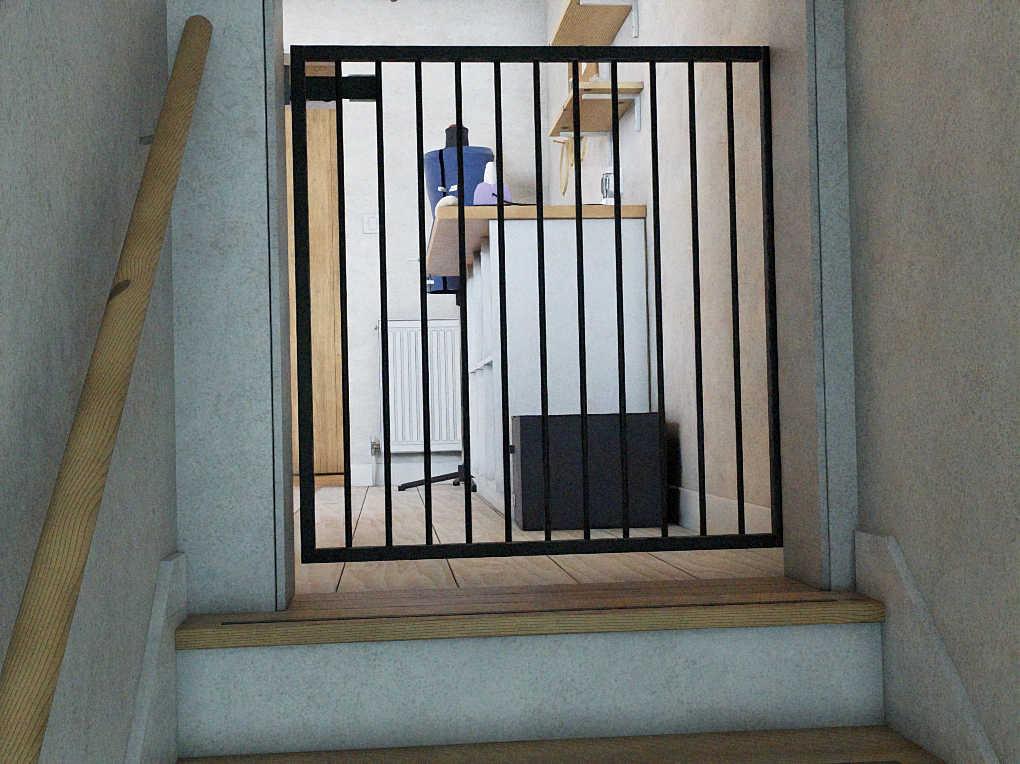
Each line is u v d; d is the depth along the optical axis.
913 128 1.891
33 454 1.232
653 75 2.354
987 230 1.667
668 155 3.508
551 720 1.961
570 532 3.318
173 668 1.878
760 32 2.639
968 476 1.736
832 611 1.984
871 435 2.079
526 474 3.382
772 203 2.362
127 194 1.710
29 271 1.233
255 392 2.060
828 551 2.137
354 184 5.972
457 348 5.910
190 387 2.051
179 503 2.046
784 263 2.294
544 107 6.062
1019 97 1.578
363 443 5.948
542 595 2.158
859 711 2.005
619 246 2.341
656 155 2.352
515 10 6.060
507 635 1.938
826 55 2.159
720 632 1.988
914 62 1.883
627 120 4.083
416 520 3.835
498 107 2.326
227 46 2.069
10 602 1.149
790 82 2.241
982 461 1.695
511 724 1.955
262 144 2.071
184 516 2.046
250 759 1.887
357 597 2.190
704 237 3.132
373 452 5.877
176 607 1.914
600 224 3.806
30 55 1.256
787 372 2.290
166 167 1.595
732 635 1.989
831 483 2.143
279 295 2.065
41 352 1.268
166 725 1.813
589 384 3.792
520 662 1.959
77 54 1.450
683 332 3.375
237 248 2.063
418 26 6.017
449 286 5.433
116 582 1.589
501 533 3.338
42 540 1.082
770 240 2.360
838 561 2.141
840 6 2.163
